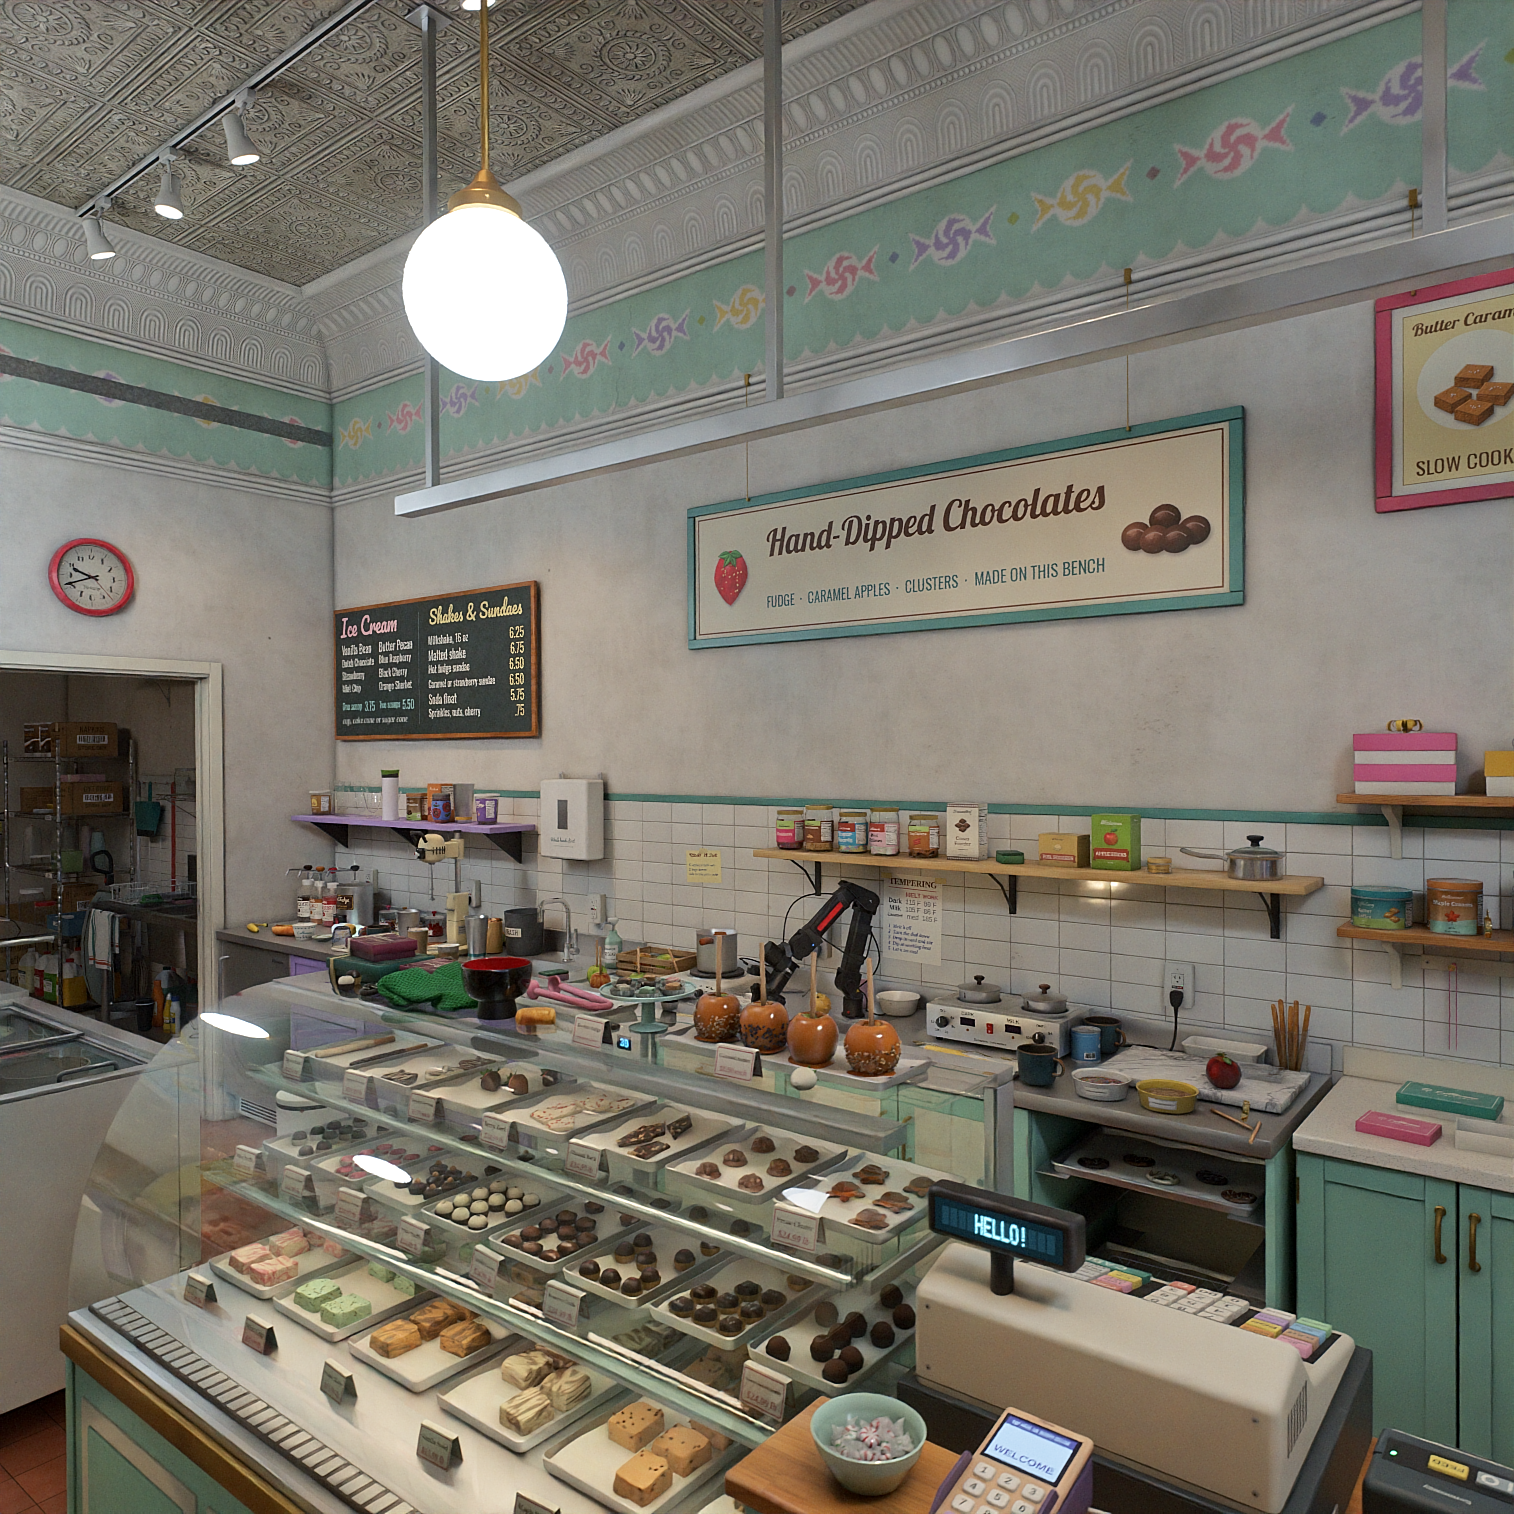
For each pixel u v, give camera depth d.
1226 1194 2.543
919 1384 1.237
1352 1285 2.342
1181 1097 2.504
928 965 3.565
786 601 3.897
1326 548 2.841
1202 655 3.034
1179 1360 1.081
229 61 3.468
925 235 3.552
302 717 5.579
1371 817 2.772
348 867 5.644
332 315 5.344
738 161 3.872
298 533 5.562
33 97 3.652
